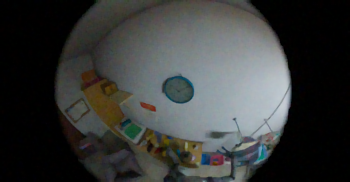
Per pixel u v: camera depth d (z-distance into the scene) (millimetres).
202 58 412
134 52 539
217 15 218
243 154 400
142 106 917
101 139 1216
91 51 787
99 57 773
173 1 229
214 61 392
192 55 424
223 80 429
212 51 365
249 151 331
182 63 474
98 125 1249
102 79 911
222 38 295
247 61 288
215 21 249
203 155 1173
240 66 330
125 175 459
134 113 1164
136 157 1135
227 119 581
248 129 539
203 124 725
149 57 525
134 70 644
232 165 296
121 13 247
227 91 454
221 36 291
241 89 397
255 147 274
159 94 693
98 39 496
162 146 963
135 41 478
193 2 208
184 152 689
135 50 525
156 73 582
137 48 510
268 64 189
